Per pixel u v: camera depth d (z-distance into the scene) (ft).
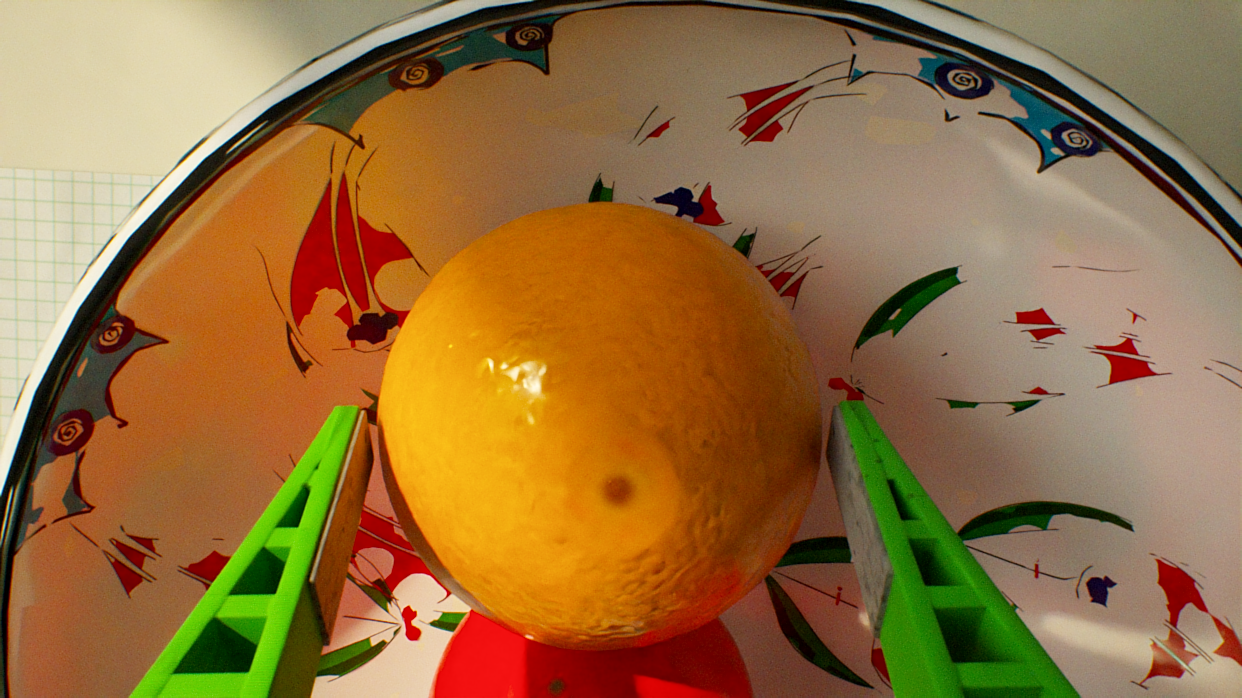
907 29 0.526
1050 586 0.712
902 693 0.444
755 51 0.575
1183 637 0.655
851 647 0.789
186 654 0.416
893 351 0.712
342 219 0.643
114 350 0.607
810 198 0.658
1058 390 0.665
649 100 0.615
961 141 0.589
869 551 0.484
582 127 0.632
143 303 0.603
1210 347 0.583
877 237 0.664
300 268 0.654
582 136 0.638
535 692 0.619
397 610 0.784
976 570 0.453
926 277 0.671
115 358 0.611
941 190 0.622
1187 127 0.766
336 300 0.681
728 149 0.642
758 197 0.666
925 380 0.713
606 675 0.616
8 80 0.832
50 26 0.824
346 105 0.573
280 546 0.467
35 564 0.621
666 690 0.618
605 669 0.618
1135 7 0.759
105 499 0.647
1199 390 0.602
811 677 0.796
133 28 0.819
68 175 0.836
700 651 0.646
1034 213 0.602
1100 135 0.530
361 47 0.549
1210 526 0.629
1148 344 0.610
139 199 0.834
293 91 0.554
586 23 0.557
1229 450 0.604
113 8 0.818
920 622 0.429
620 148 0.647
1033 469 0.699
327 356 0.702
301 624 0.442
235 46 0.814
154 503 0.673
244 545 0.466
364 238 0.660
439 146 0.625
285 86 0.555
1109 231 0.581
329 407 0.721
